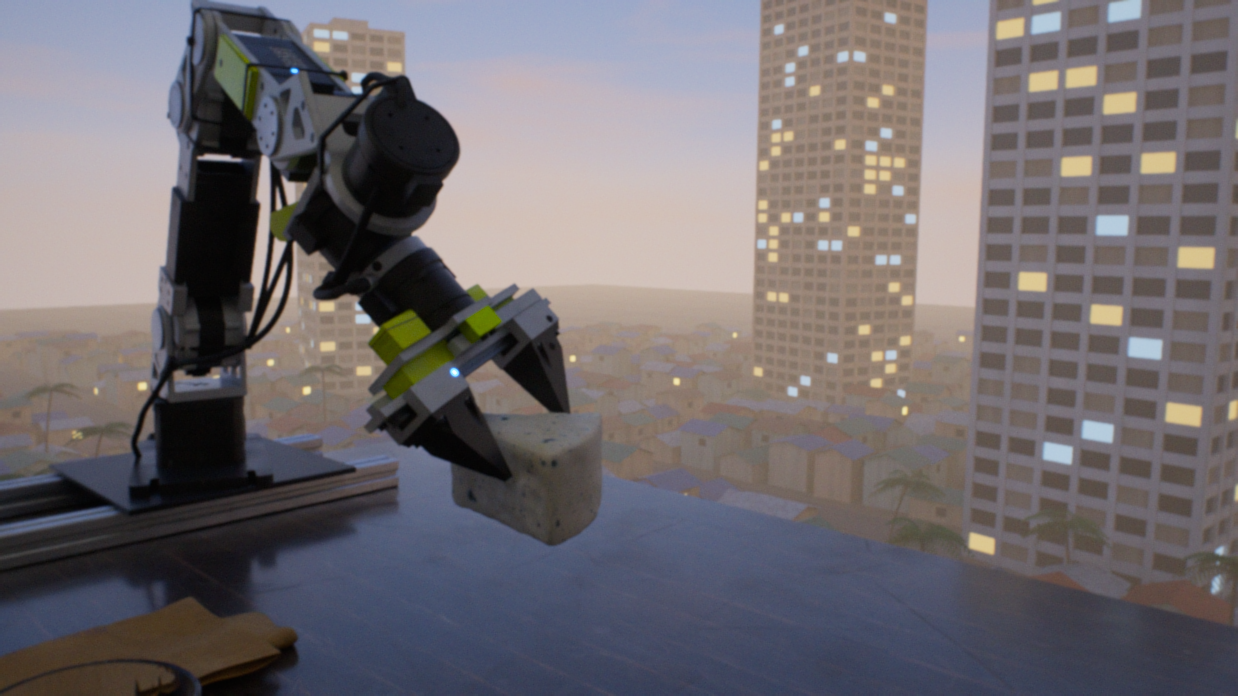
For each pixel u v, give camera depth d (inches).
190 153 32.27
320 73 28.31
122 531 32.42
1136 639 25.56
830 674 23.49
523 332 25.95
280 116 24.71
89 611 26.66
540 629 26.06
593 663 24.00
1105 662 24.15
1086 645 25.19
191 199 33.05
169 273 34.63
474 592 28.72
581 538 34.04
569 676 23.27
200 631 24.61
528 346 26.06
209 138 31.90
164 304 35.18
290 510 36.96
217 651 23.11
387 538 33.73
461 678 23.07
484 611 27.27
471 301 24.72
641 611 27.42
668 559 31.91
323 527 34.88
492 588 29.07
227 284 35.54
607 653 24.60
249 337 36.22
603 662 24.07
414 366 22.91
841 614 27.31
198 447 36.41
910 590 29.22
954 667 23.89
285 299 32.92
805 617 27.07
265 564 30.84
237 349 33.76
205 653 23.04
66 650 22.53
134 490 33.36
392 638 25.32
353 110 22.84
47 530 30.53
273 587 28.83
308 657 24.07
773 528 35.45
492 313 24.75
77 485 35.40
